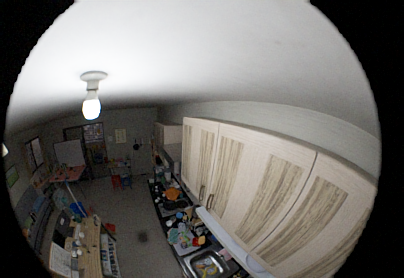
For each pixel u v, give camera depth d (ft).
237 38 0.318
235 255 1.785
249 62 0.540
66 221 1.965
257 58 0.453
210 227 2.762
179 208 5.307
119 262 3.041
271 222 0.947
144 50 0.465
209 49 0.481
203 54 0.555
